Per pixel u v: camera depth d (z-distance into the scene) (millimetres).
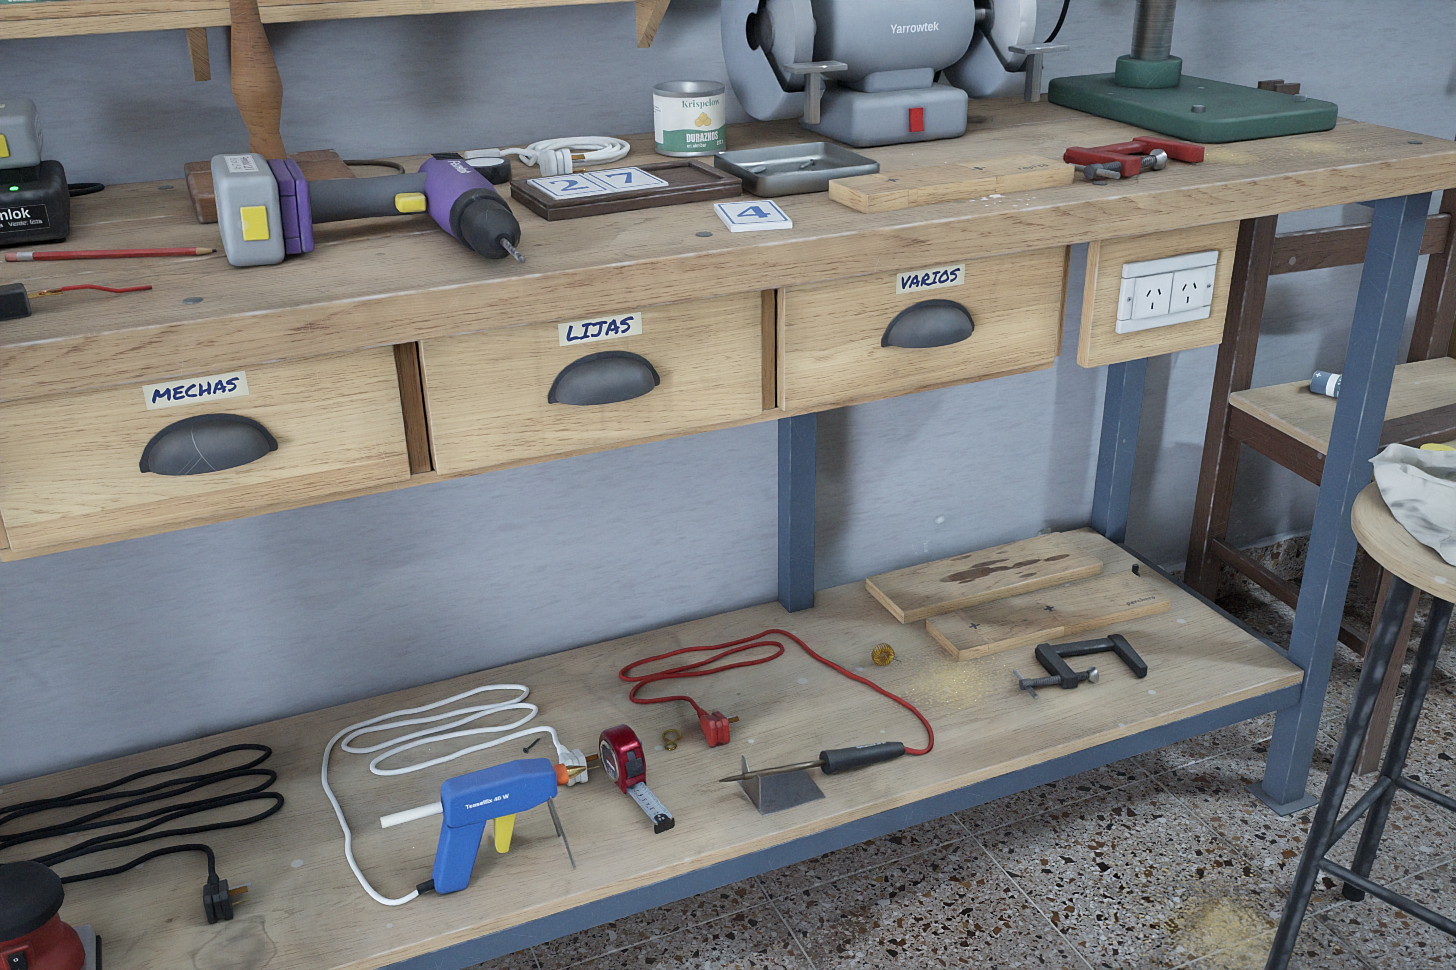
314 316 1018
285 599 1659
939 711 1678
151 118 1389
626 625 1880
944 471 2002
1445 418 1862
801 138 1552
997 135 1550
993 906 1680
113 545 1547
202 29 1285
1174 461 2188
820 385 1268
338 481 1113
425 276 1074
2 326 977
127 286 1063
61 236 1178
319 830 1493
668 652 1811
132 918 1374
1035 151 1467
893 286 1257
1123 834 1797
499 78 1514
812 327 1239
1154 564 2045
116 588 1569
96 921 1371
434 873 1396
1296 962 1588
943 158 1442
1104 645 1786
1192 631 1838
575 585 1820
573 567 1808
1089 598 1887
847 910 1678
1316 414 1938
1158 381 2104
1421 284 2258
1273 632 2246
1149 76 1648
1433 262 2096
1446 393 2003
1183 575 2285
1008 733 1635
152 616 1599
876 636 1839
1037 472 2077
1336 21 1963
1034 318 1339
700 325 1191
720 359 1213
